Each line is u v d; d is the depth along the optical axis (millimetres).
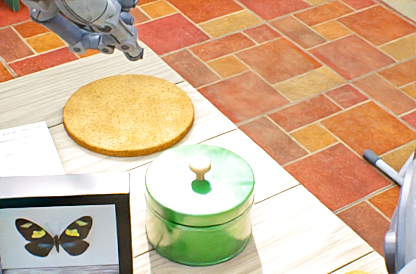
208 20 2936
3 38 2811
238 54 2757
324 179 2252
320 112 2501
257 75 2657
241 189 941
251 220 977
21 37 2820
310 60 2735
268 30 2887
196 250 940
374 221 2123
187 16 2955
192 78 2636
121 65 1297
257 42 2822
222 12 2983
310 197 1057
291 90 2592
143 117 1168
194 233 923
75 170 1091
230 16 2961
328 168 2290
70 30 718
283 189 1069
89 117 1166
